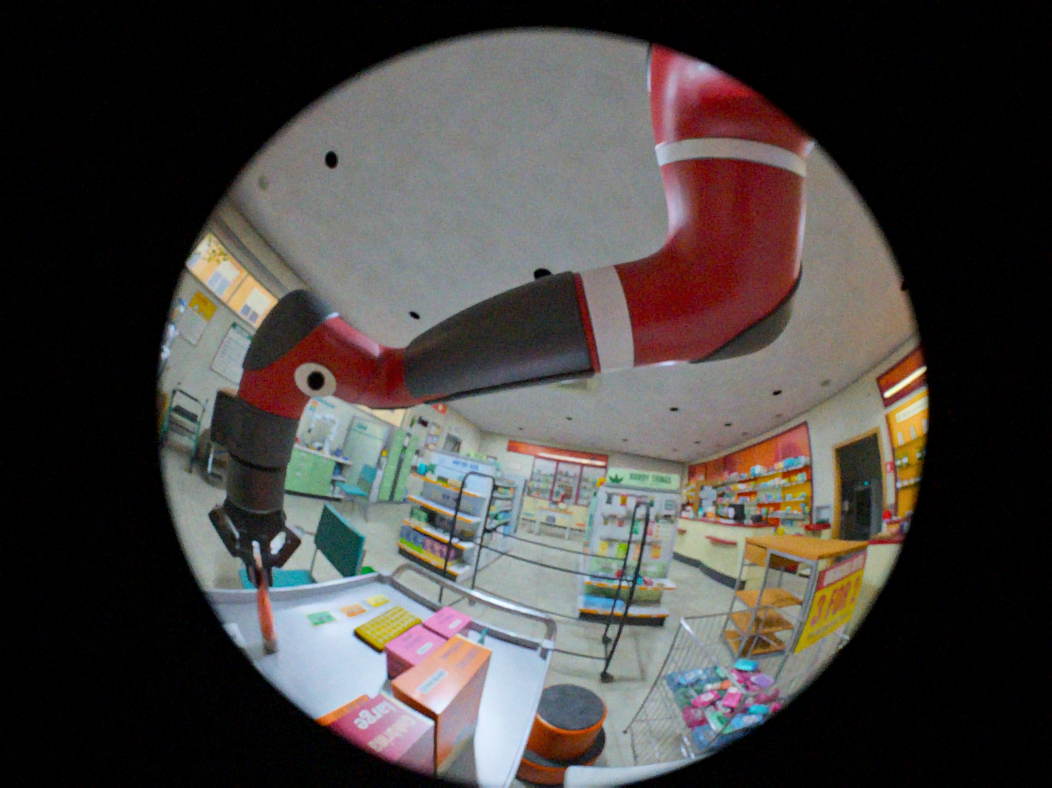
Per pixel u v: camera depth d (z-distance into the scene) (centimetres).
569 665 83.8
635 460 767.0
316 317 12.9
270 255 108.7
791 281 6.8
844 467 228.6
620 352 14.4
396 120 41.7
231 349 95.0
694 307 11.1
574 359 15.0
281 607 10.1
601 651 99.5
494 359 16.0
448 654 10.4
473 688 8.5
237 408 7.6
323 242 129.8
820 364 139.6
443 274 190.3
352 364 17.9
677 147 5.1
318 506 199.8
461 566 195.6
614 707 43.4
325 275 178.7
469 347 16.2
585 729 20.0
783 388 212.4
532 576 244.3
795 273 6.4
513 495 362.1
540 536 501.8
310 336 12.8
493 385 19.2
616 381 330.3
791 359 162.1
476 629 31.3
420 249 159.6
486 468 246.3
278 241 101.6
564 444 822.9
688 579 243.6
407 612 27.8
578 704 32.0
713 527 281.1
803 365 158.2
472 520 202.2
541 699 34.5
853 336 78.1
